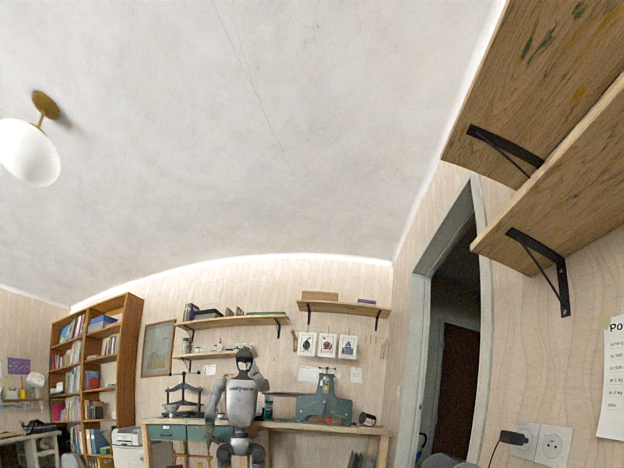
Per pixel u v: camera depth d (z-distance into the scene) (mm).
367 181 784
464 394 2061
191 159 467
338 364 1985
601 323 196
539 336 349
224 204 894
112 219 643
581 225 137
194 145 392
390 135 445
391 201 940
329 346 1724
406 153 540
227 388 1178
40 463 1344
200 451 2128
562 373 305
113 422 1971
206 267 1625
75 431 1684
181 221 942
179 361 1877
